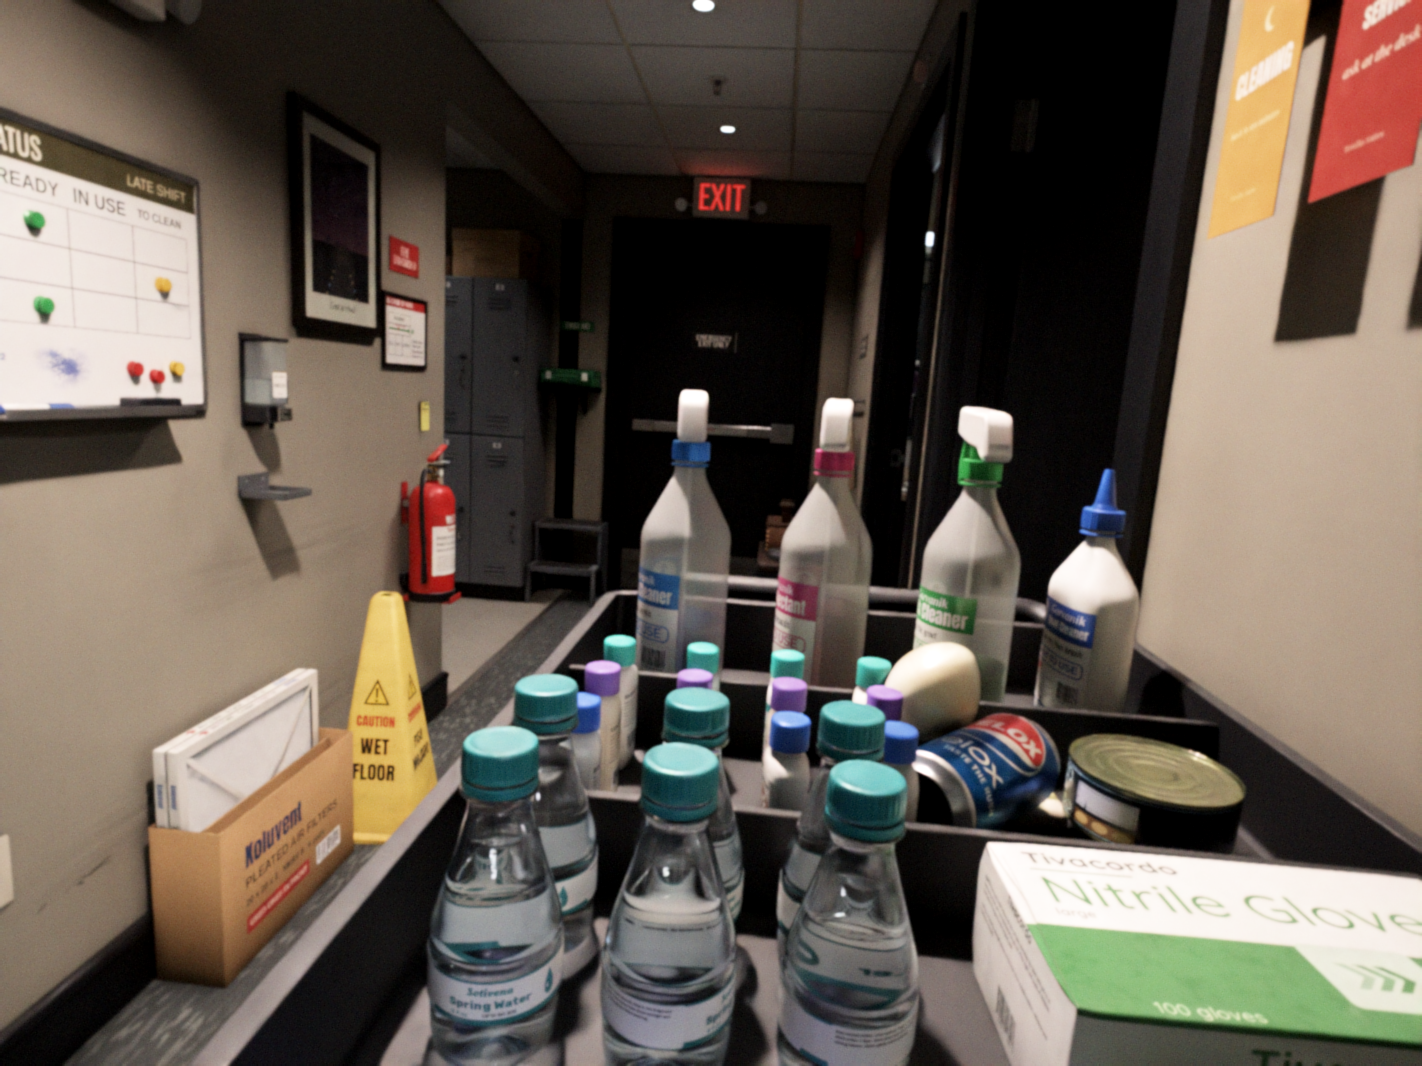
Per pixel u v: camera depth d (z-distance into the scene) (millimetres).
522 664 3689
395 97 2446
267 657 2017
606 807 449
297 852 1901
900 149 2994
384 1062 337
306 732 2083
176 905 1650
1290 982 317
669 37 2826
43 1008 1418
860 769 331
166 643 1671
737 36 2785
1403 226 526
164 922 1659
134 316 1512
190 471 1703
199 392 1696
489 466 4560
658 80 3225
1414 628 493
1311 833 502
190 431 1695
